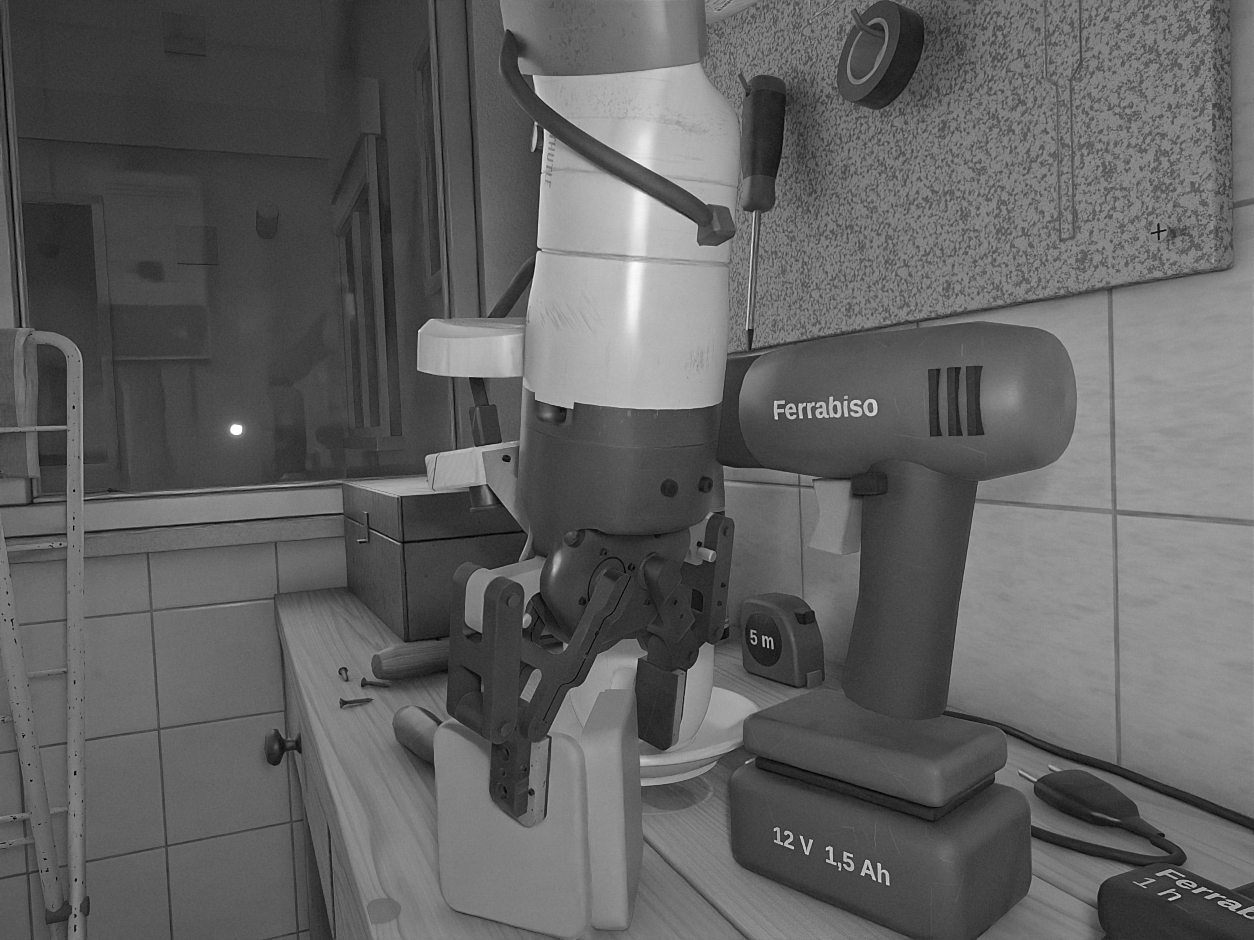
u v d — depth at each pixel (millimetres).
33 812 783
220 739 1184
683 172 296
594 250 302
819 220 701
